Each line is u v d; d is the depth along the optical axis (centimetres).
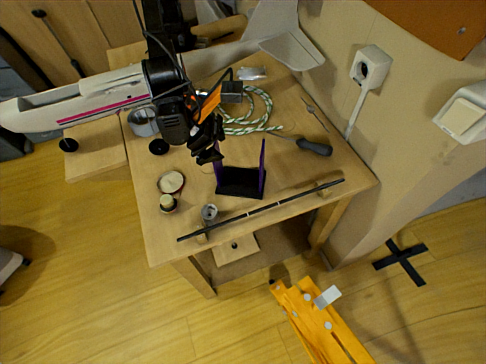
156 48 50.7
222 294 138.3
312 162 80.9
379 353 120.4
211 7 146.2
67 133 97.2
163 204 71.7
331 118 89.6
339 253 120.8
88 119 80.6
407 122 61.0
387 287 133.6
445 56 49.9
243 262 127.3
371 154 76.4
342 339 83.8
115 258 153.8
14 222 172.6
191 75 80.9
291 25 82.8
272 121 91.4
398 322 125.8
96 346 131.3
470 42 43.7
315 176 78.2
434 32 47.2
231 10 148.6
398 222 94.5
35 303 144.9
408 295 131.2
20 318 142.1
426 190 72.4
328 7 73.4
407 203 77.0
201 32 124.8
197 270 93.4
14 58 169.1
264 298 135.6
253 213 70.8
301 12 85.9
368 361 80.7
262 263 126.3
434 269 136.5
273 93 98.7
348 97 77.6
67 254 157.7
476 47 46.3
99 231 163.9
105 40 188.1
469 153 58.7
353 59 70.6
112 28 184.4
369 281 135.7
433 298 130.1
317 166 80.0
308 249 128.0
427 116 56.0
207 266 127.8
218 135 61.6
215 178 80.9
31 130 77.7
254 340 126.4
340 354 81.9
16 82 167.2
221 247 130.5
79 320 138.1
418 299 130.1
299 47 79.0
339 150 82.4
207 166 83.6
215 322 131.8
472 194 146.9
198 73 81.4
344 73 75.8
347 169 78.5
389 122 66.0
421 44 52.9
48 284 149.4
